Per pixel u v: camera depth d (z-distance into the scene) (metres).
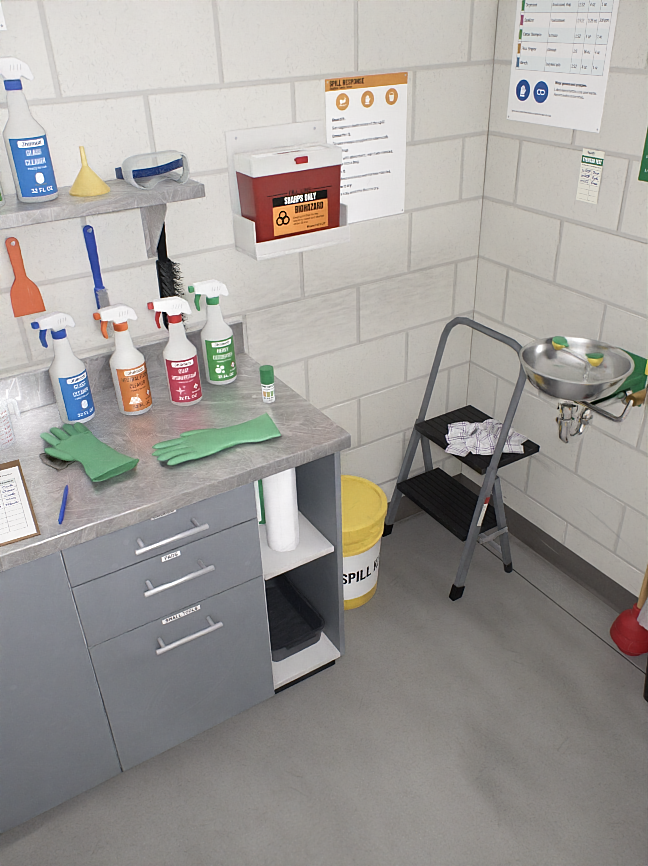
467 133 2.309
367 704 2.173
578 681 2.223
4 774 1.685
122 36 1.677
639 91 1.863
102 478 1.624
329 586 2.113
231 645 1.902
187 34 1.748
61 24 1.604
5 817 1.744
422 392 2.701
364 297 2.370
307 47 1.916
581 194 2.091
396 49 2.053
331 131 2.053
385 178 2.214
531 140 2.209
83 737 1.766
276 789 1.948
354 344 2.435
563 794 1.912
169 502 1.571
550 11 2.015
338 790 1.940
